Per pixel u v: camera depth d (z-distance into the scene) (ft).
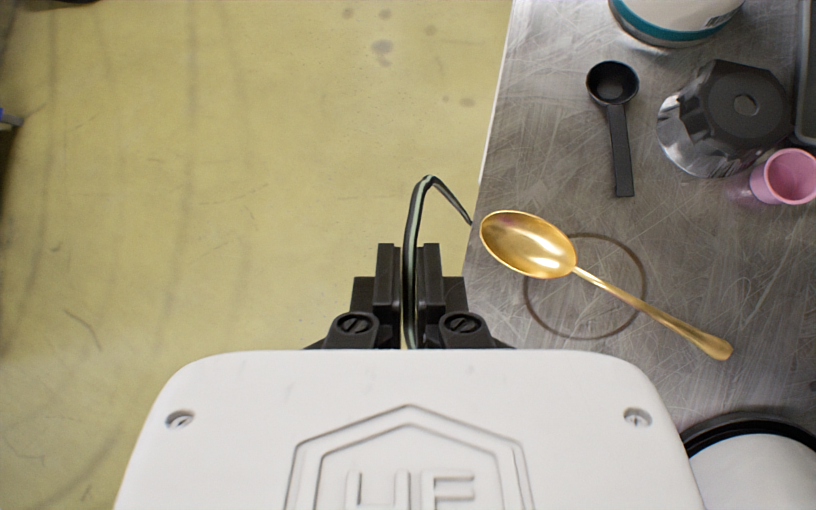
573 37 1.638
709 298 1.581
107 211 5.268
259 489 0.299
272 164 4.967
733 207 1.566
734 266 1.567
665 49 1.592
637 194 1.614
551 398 0.364
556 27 1.646
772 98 1.270
